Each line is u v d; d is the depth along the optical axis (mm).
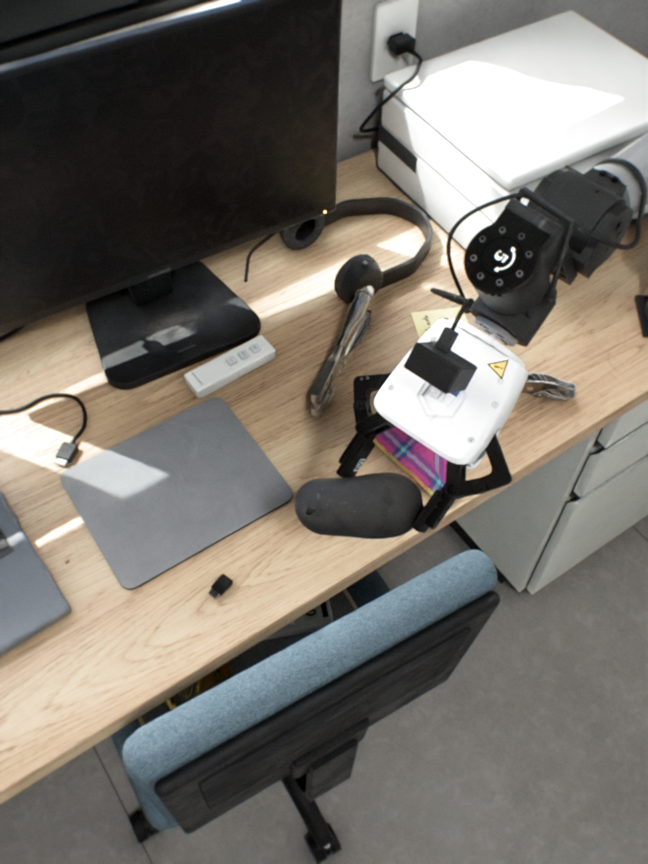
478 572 818
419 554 1810
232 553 969
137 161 951
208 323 1164
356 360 1146
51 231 959
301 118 1027
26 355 1144
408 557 1805
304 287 1228
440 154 1219
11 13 991
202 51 893
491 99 1222
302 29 937
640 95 1232
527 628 1713
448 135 1183
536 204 691
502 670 1660
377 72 1322
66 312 1193
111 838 1473
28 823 1485
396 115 1274
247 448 1052
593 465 1311
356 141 1414
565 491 1382
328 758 951
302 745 842
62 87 843
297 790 1429
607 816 1504
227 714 734
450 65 1274
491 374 683
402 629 788
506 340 707
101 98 873
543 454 1057
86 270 1026
